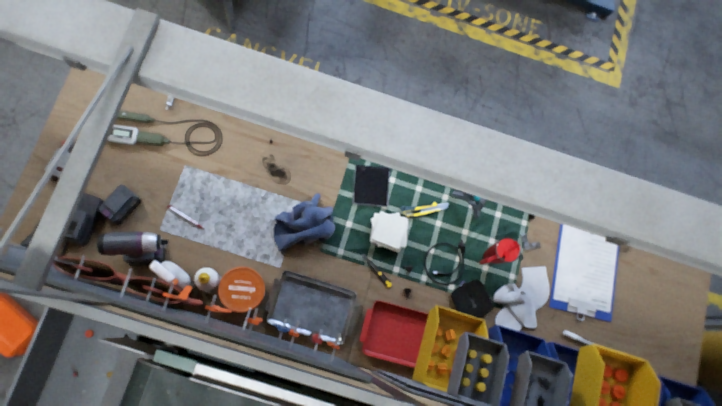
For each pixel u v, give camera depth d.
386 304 1.809
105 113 0.707
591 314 1.891
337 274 1.822
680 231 0.786
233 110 0.769
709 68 3.251
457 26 3.109
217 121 1.887
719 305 2.930
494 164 0.774
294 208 1.769
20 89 2.735
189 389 1.728
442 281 1.858
